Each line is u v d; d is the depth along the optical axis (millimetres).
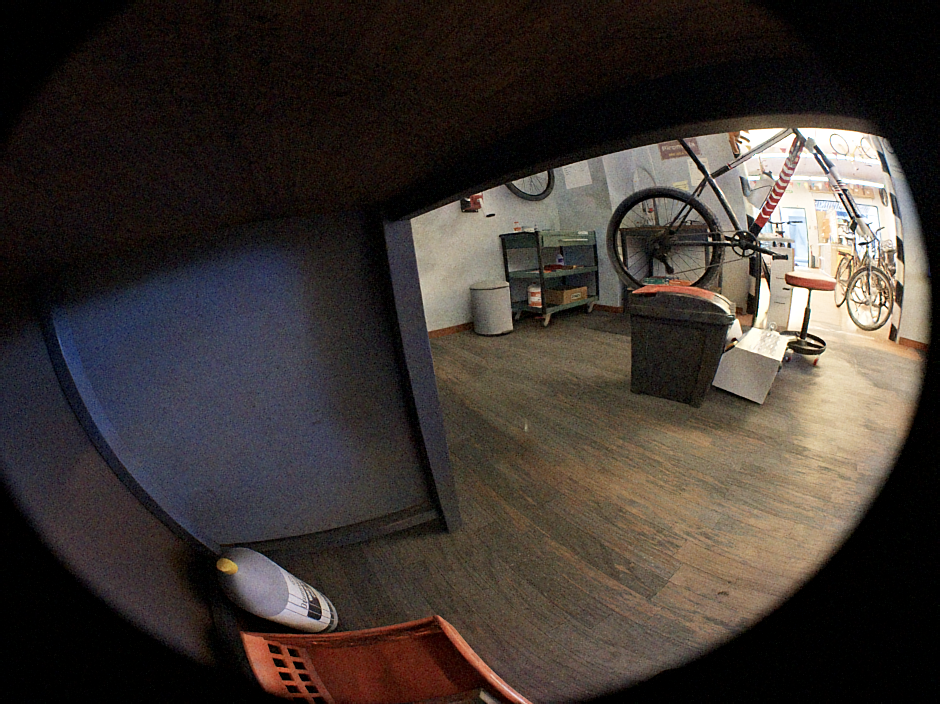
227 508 327
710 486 439
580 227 2466
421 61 71
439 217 2100
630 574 280
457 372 1541
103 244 169
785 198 4288
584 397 1099
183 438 295
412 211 304
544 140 133
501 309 2060
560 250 2654
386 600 308
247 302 330
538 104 110
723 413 718
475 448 877
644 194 1139
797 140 343
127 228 163
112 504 141
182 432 295
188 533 249
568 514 525
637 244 2374
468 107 115
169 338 282
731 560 171
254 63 50
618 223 1335
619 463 668
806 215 3761
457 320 2312
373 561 428
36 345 119
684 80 55
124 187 93
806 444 340
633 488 550
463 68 78
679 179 1926
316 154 152
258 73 57
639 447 712
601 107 96
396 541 498
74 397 169
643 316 941
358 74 75
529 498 613
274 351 355
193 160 106
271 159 142
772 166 3726
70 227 91
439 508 496
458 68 78
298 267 355
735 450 519
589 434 847
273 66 56
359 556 442
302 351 373
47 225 63
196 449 305
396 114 116
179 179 121
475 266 2307
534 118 128
